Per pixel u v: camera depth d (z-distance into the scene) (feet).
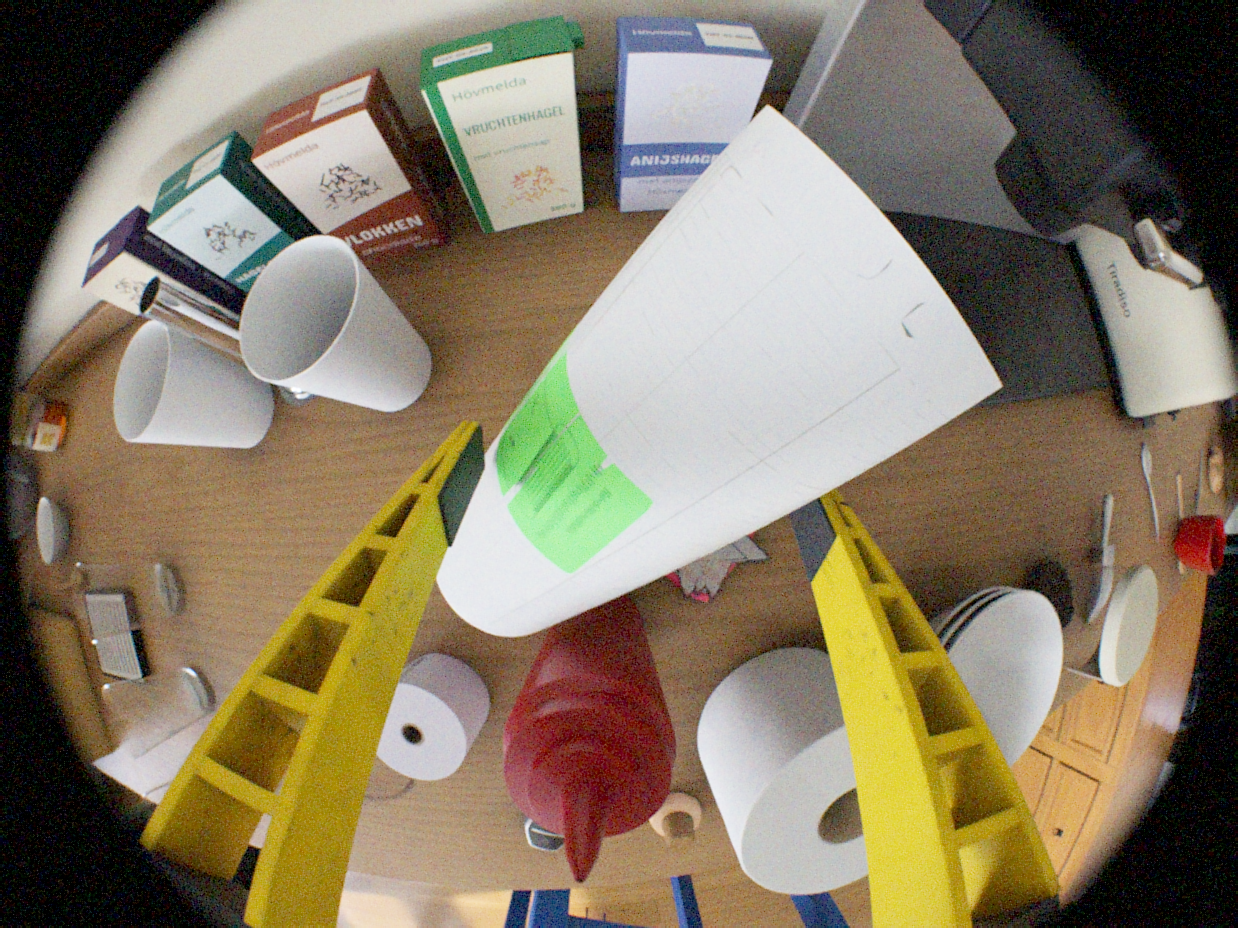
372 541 0.235
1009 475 0.976
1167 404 0.747
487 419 0.931
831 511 0.305
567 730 0.360
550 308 0.955
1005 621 0.778
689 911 2.071
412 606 0.245
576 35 0.501
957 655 0.825
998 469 0.975
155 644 0.834
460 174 0.731
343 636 0.198
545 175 0.809
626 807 0.327
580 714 0.362
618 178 0.877
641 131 0.704
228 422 0.748
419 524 0.252
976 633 0.818
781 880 0.519
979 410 0.984
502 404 0.935
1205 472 1.069
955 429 0.976
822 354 0.174
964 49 0.293
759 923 3.546
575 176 0.835
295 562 0.888
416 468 0.918
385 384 0.760
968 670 0.823
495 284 0.954
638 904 3.541
